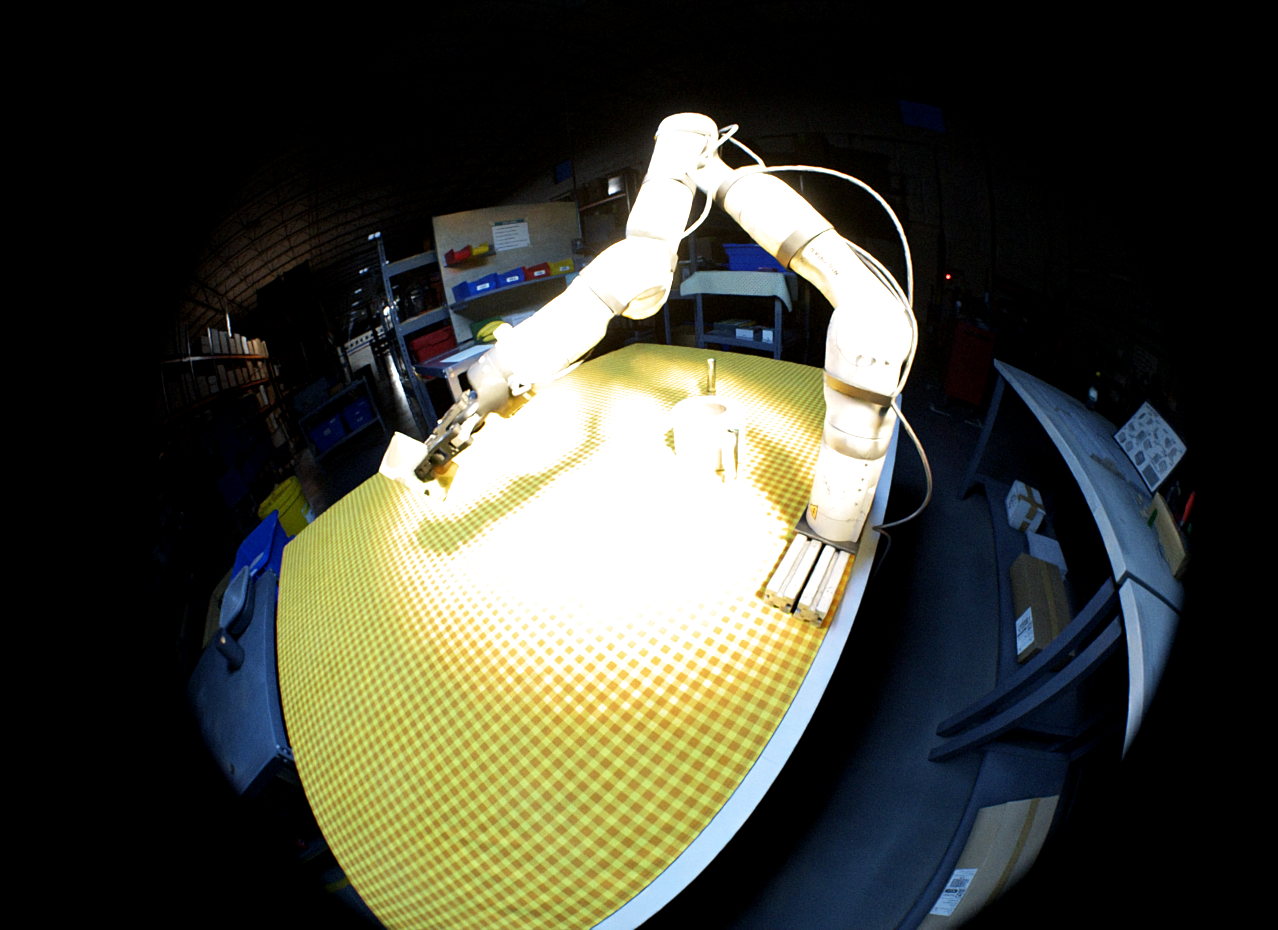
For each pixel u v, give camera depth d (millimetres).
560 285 2129
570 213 1894
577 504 642
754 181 288
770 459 709
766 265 1807
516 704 330
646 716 321
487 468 792
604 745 292
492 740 286
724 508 597
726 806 228
